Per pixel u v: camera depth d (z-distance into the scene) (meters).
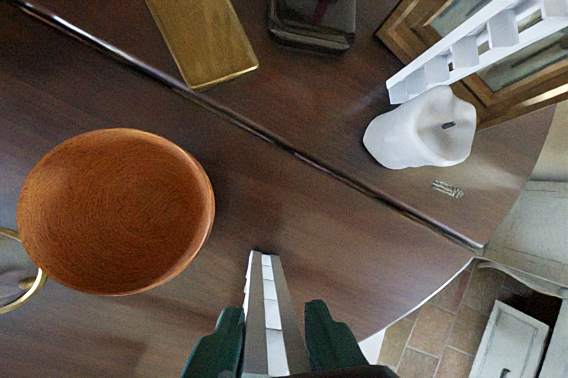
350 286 0.226
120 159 0.161
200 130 0.195
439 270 0.250
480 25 0.155
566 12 0.114
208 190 0.146
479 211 0.265
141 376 0.182
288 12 0.191
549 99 0.194
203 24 0.195
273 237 0.209
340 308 0.223
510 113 0.220
